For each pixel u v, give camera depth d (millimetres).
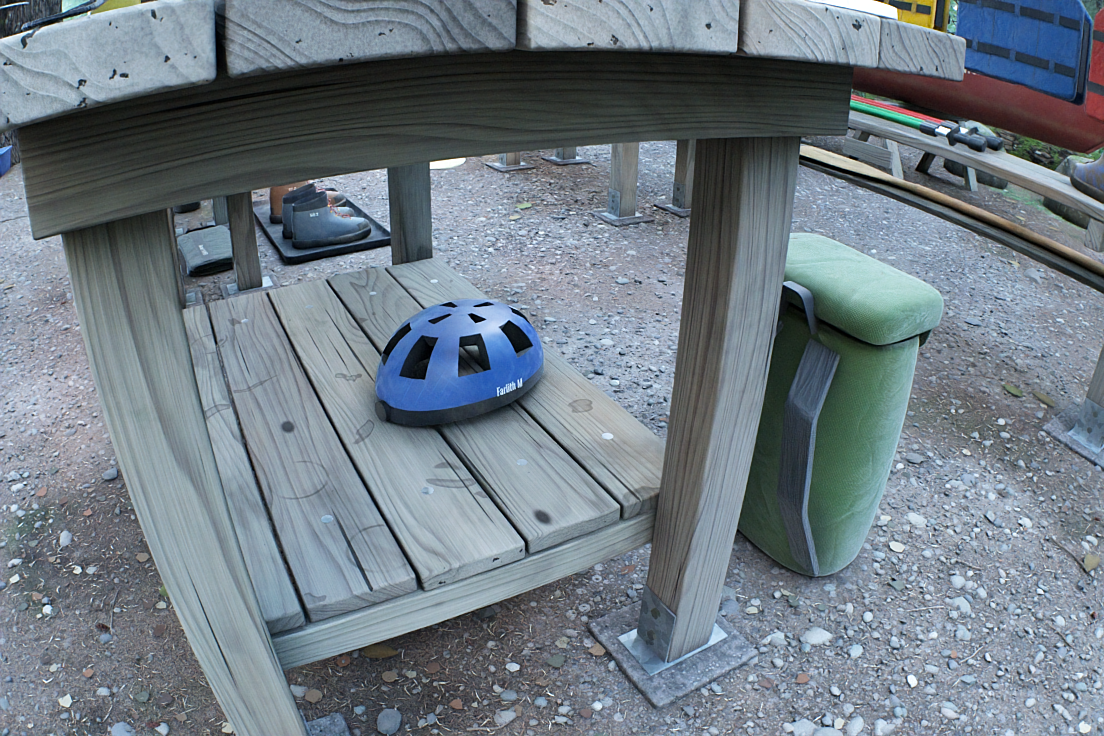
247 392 1021
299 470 864
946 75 459
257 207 2698
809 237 1003
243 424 948
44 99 211
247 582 528
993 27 1410
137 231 382
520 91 422
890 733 780
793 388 904
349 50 267
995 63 1438
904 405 915
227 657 548
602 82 445
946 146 1308
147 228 385
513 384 981
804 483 899
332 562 728
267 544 745
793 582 1038
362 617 700
